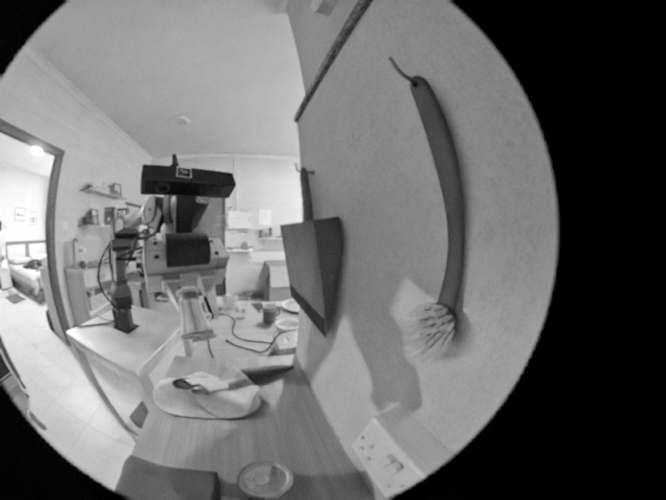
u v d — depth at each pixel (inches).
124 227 16.68
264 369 15.32
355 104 8.38
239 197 130.18
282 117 80.63
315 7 8.86
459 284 3.05
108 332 18.02
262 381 14.77
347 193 10.68
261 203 131.83
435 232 4.48
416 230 5.44
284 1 18.35
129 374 12.64
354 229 10.02
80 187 52.99
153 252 8.25
